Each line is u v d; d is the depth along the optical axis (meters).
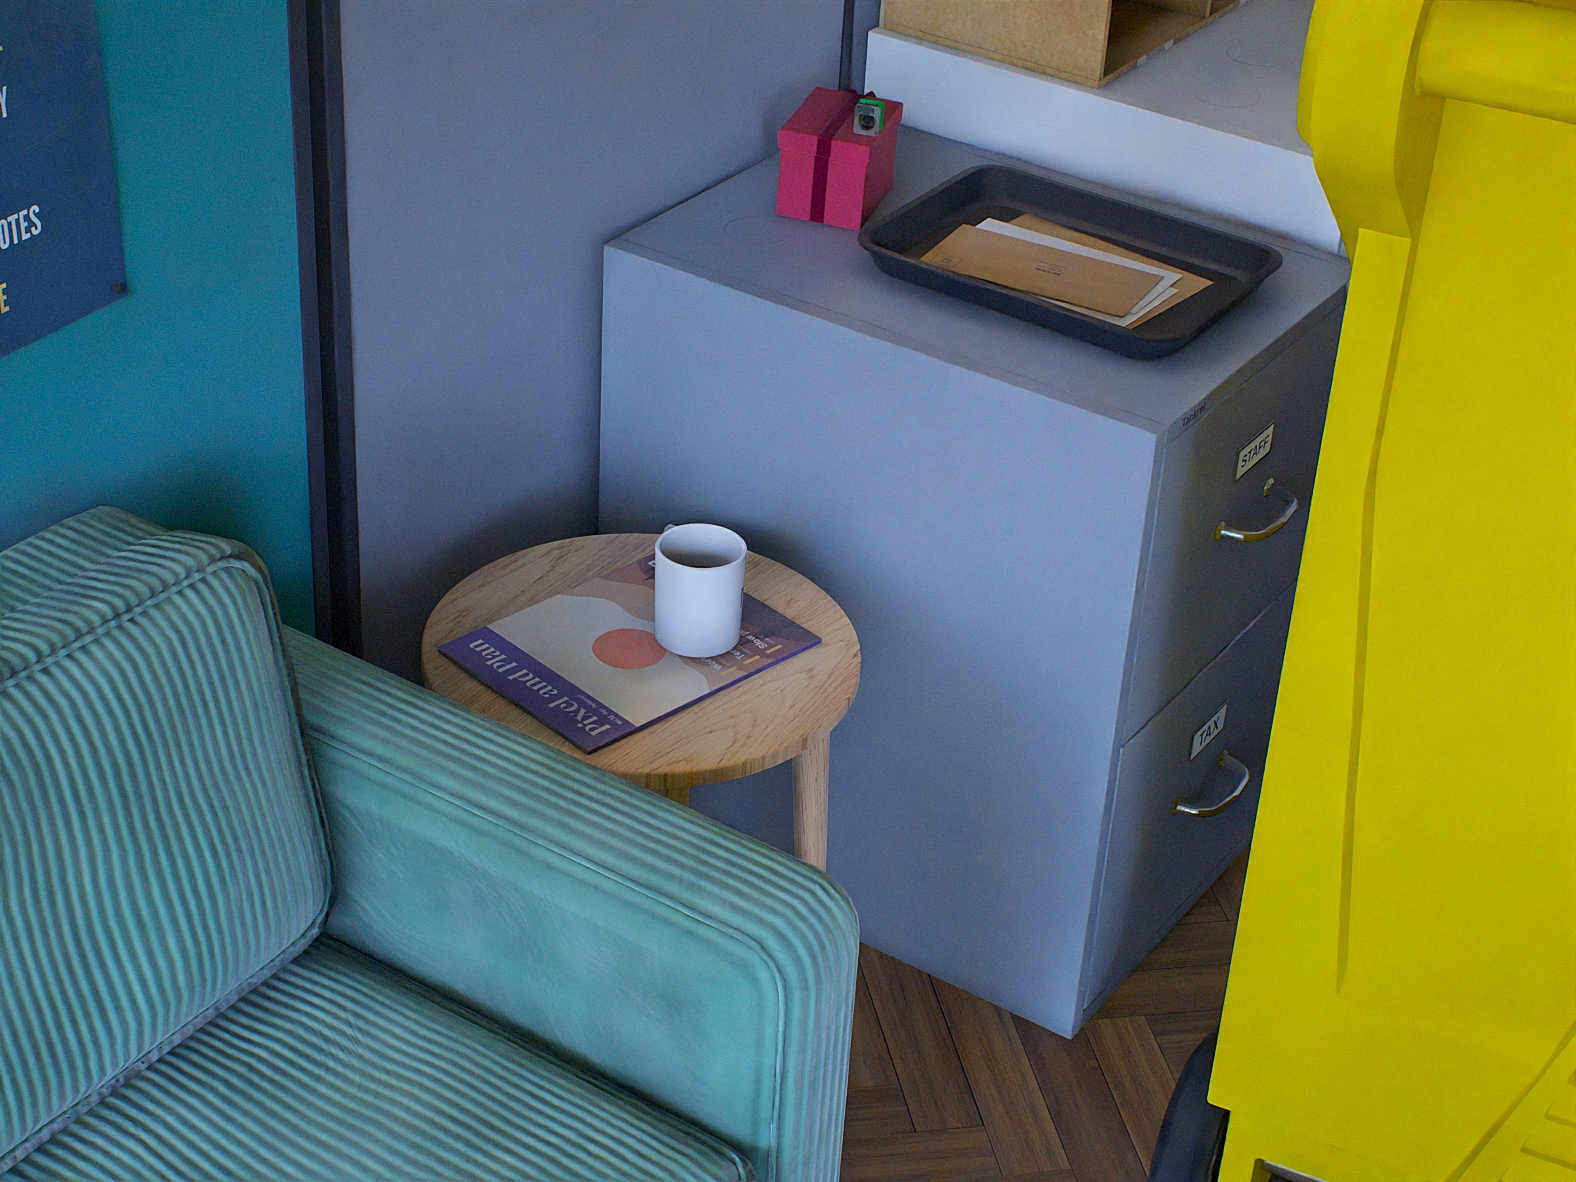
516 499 2.745
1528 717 2.105
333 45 2.276
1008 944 2.780
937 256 2.694
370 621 2.604
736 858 2.036
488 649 2.433
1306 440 2.773
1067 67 2.885
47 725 1.878
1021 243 2.731
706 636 2.424
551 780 2.107
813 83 2.961
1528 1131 2.249
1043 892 2.722
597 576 2.558
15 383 2.101
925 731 2.722
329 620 2.545
